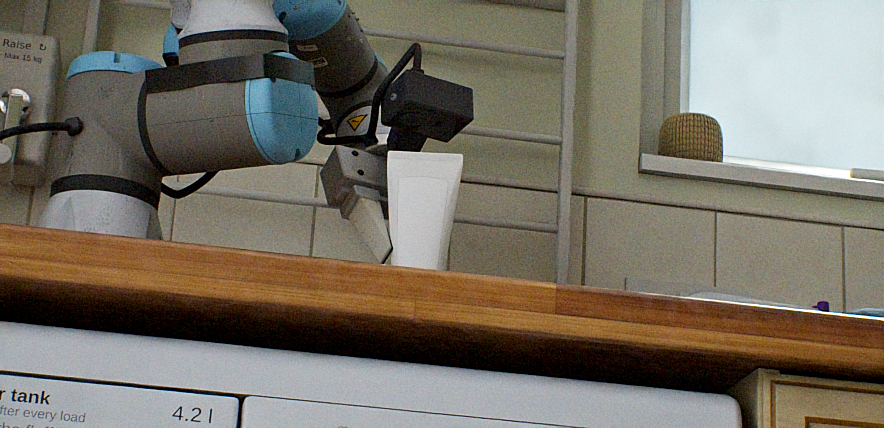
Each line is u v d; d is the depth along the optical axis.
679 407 1.349
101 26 2.013
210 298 1.296
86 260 1.285
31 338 1.287
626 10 2.129
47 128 1.450
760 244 2.057
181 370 1.295
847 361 1.356
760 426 1.361
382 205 1.536
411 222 1.481
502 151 2.042
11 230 1.283
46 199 1.936
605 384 1.355
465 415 1.317
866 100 2.301
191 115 1.438
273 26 1.450
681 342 1.339
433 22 2.082
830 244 2.072
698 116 2.109
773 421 1.362
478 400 1.324
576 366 1.411
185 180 1.970
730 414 1.353
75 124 1.469
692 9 2.303
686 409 1.349
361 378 1.316
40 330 1.294
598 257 2.019
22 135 1.877
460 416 1.316
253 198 1.940
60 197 1.460
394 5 2.081
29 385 1.271
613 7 2.127
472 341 1.361
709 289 2.018
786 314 1.360
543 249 2.012
